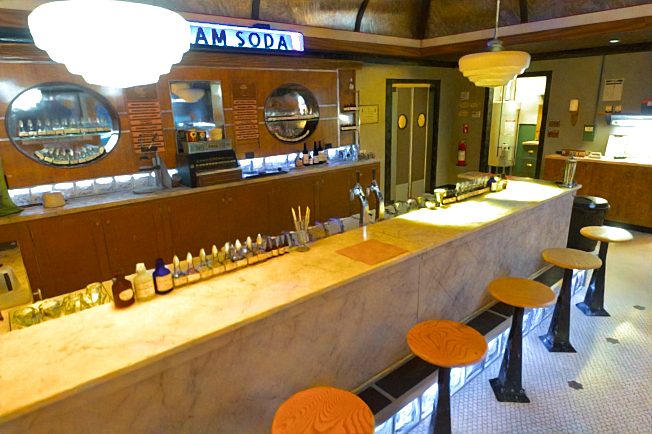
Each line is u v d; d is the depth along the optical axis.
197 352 1.433
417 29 5.829
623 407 2.258
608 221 5.407
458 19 5.381
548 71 5.919
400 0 5.200
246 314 1.535
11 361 1.280
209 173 3.945
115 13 1.090
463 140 7.158
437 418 1.866
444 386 1.822
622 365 2.612
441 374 1.813
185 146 3.997
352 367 2.045
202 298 1.672
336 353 1.942
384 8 5.197
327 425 1.326
